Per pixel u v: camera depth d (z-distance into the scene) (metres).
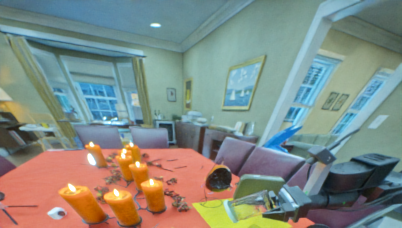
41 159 1.114
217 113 3.292
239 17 2.181
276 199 0.362
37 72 3.204
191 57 3.546
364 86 3.416
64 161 1.107
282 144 3.563
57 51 3.495
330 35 2.466
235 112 2.804
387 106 1.249
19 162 2.960
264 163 0.912
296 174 0.744
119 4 2.389
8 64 3.158
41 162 1.060
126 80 4.105
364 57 2.912
